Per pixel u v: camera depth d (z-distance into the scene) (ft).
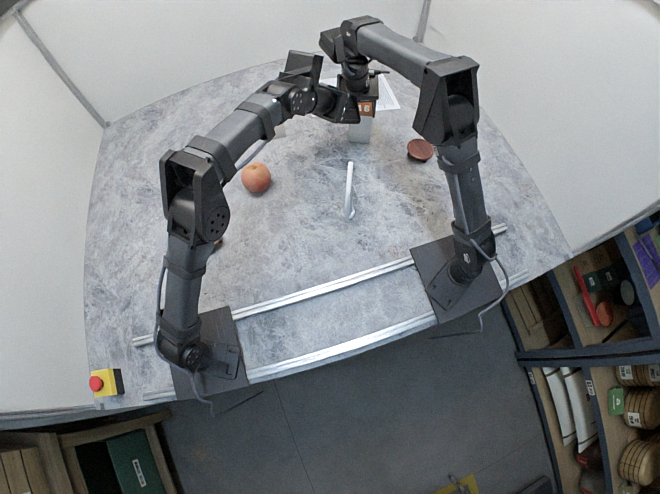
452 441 3.973
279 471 3.836
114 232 2.267
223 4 2.171
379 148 2.534
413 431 4.079
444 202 2.325
